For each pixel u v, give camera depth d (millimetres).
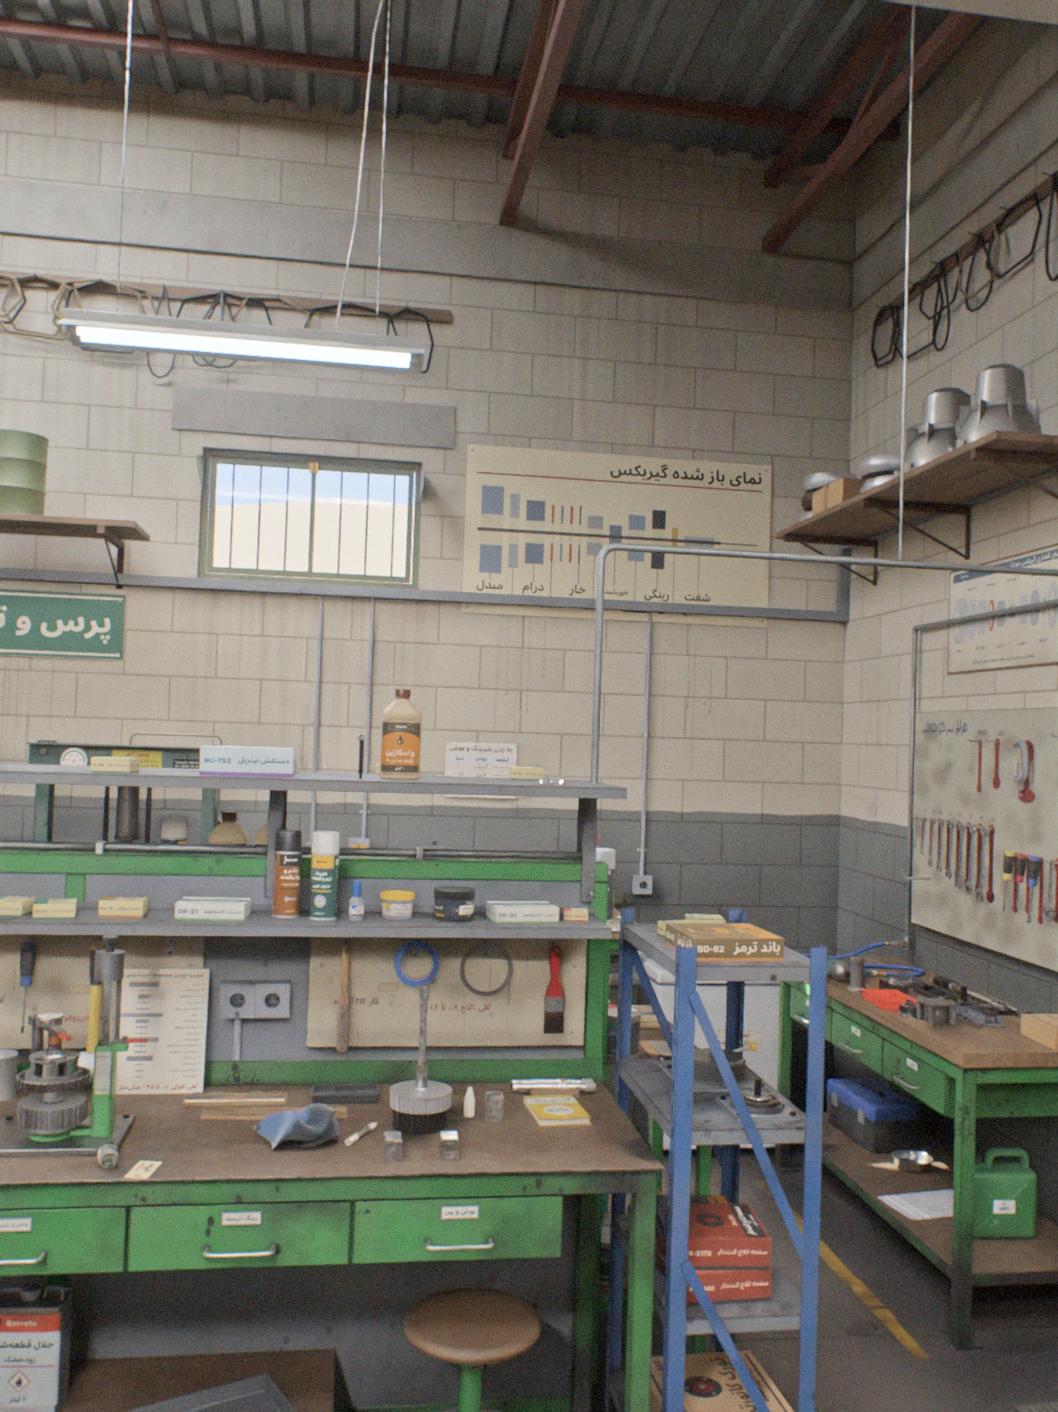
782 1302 2639
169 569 5399
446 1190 2464
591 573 5691
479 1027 3079
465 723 5590
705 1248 2630
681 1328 2544
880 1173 4398
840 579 5846
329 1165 2469
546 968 3109
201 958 2976
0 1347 2679
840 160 4934
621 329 5752
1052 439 3742
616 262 5735
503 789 2928
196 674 5406
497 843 5600
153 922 2767
